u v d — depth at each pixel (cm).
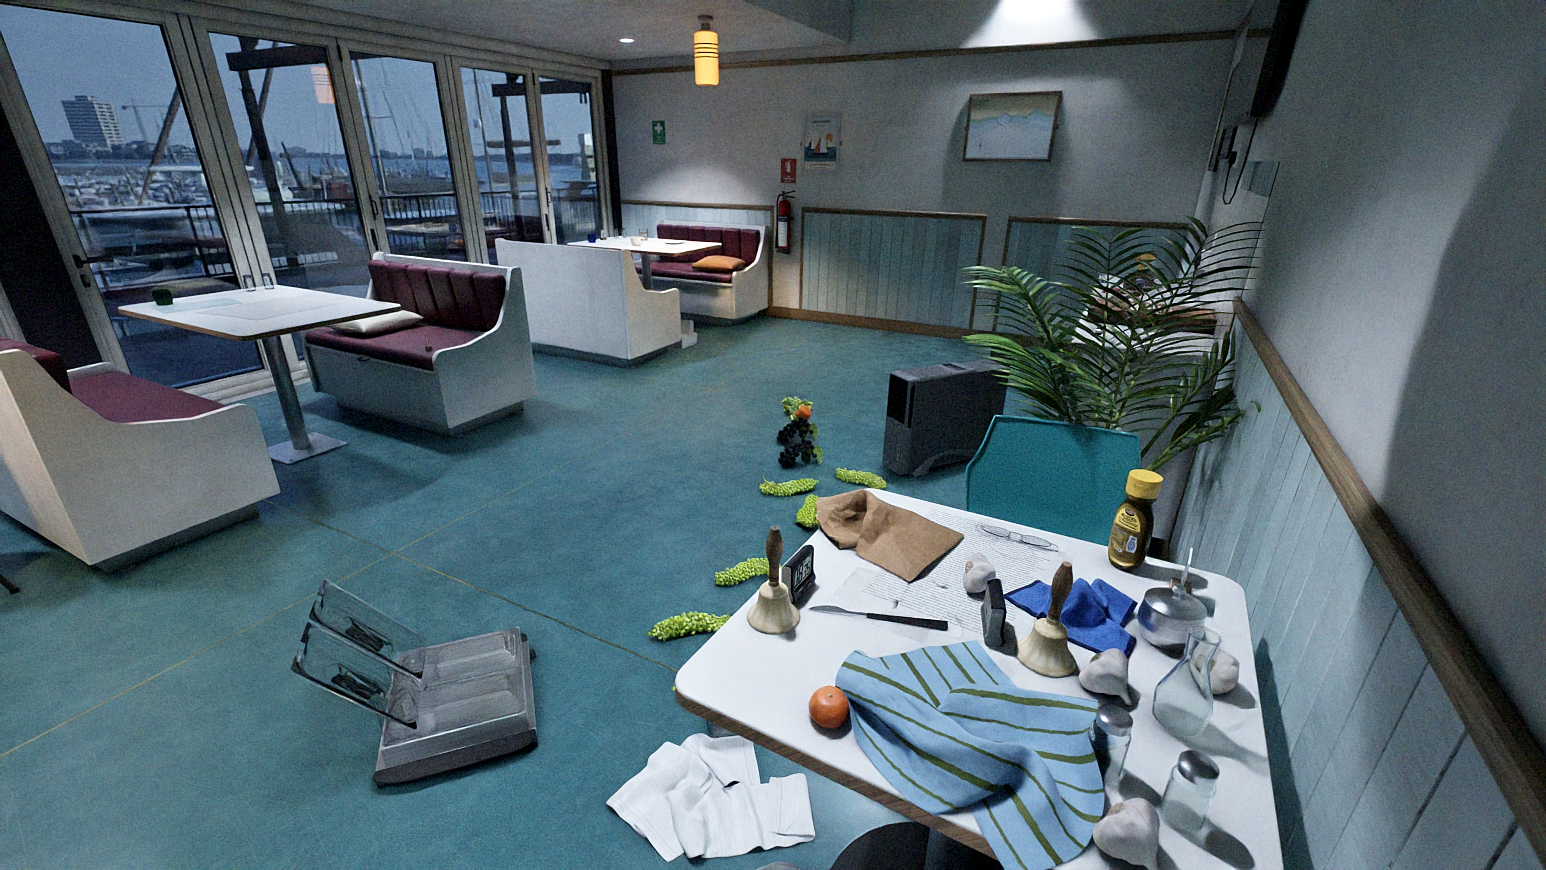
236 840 147.0
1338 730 79.4
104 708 181.7
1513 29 75.4
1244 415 166.3
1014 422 168.3
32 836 147.5
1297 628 99.7
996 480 173.1
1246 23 373.4
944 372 308.2
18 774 162.2
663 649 205.1
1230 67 422.1
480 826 150.5
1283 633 105.2
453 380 342.6
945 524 130.1
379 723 162.4
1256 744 81.5
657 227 643.6
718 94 589.1
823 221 582.6
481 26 467.2
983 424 328.6
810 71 545.1
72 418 217.8
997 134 495.5
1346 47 147.4
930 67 502.5
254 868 141.3
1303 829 83.1
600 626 214.9
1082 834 70.0
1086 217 487.7
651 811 151.9
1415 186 93.3
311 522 274.5
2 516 277.2
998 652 96.4
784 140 575.1
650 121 630.2
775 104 568.1
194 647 204.4
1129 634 98.7
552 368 476.7
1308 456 111.5
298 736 173.4
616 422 380.4
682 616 212.4
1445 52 93.0
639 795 156.4
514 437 359.0
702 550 257.0
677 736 174.3
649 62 610.0
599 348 477.3
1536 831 44.4
